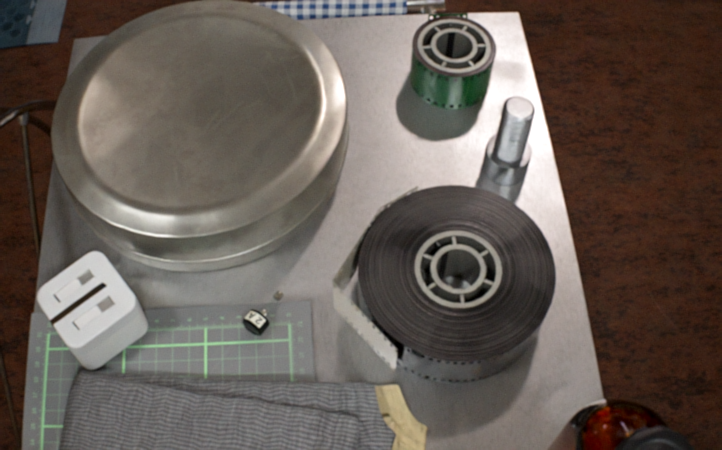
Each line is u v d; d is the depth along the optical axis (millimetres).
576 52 1792
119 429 449
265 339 502
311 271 528
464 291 484
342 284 512
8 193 1592
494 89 604
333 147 518
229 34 565
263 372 491
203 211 493
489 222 507
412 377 494
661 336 1458
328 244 538
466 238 504
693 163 1650
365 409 468
